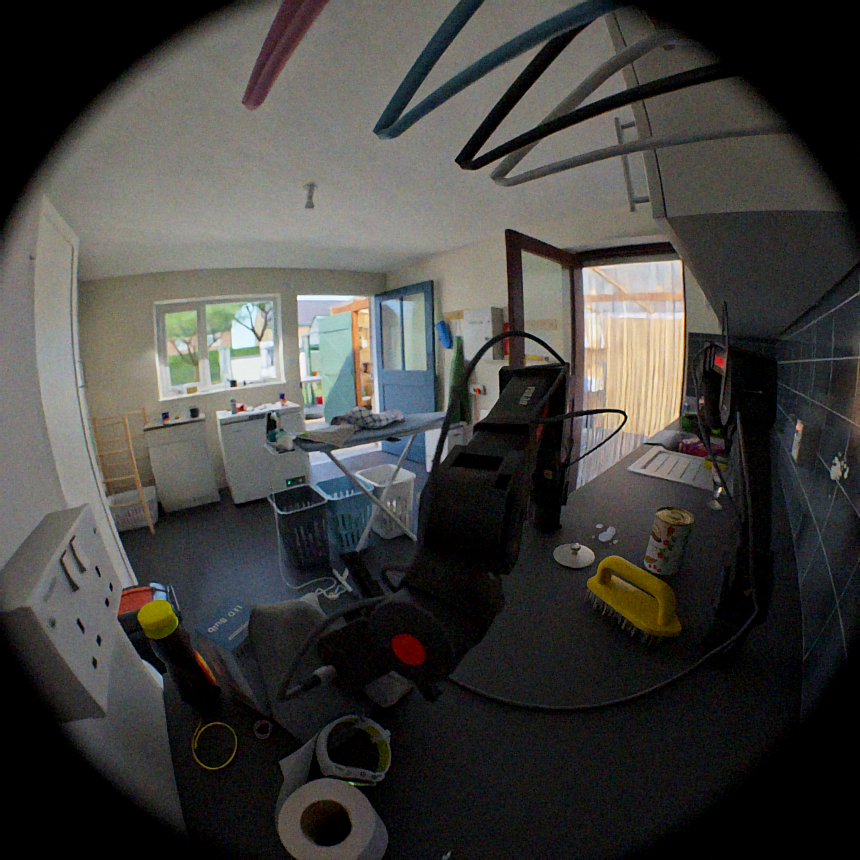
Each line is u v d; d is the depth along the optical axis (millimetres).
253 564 2026
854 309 245
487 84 848
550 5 430
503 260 2761
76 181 785
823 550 288
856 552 185
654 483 883
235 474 2853
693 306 1640
